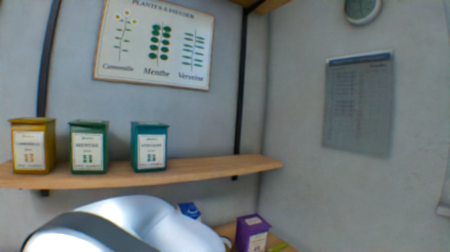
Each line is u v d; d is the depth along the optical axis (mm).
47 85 438
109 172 436
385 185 427
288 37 772
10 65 370
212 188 761
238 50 790
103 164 414
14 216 378
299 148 710
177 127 669
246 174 853
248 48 818
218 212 784
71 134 374
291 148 745
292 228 698
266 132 877
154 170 486
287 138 766
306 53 693
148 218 151
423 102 354
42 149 337
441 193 313
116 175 424
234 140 805
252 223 609
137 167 459
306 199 660
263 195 865
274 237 706
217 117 754
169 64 629
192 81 678
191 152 703
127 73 557
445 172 312
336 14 572
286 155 765
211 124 742
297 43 730
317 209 613
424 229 314
